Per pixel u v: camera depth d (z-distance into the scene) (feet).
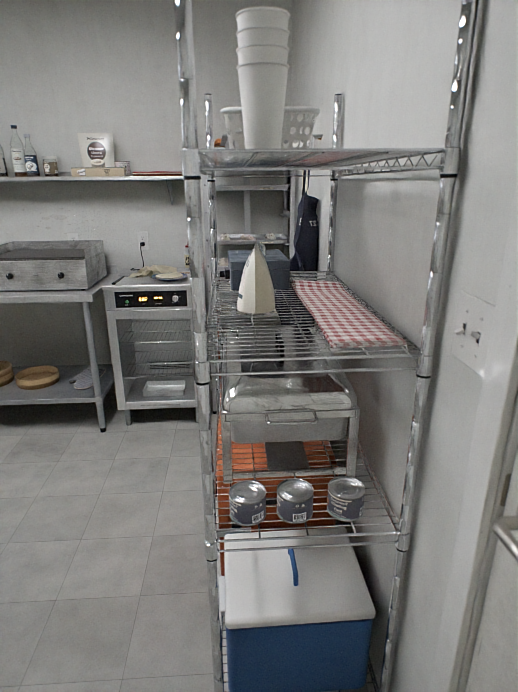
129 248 9.895
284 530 5.015
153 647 4.950
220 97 9.016
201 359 2.761
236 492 3.473
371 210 4.124
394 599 3.529
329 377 3.806
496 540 2.331
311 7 6.699
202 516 6.890
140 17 8.496
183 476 7.834
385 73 3.665
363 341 3.023
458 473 2.638
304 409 3.705
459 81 2.337
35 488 7.557
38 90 8.799
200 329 2.699
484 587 2.436
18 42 8.519
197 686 4.562
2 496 7.370
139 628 5.162
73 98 8.878
